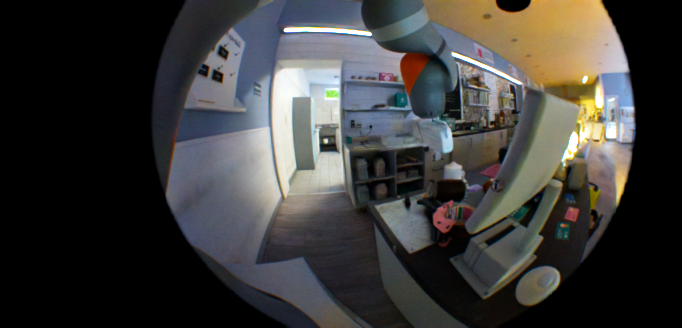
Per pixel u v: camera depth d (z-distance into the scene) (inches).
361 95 85.29
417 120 19.58
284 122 91.55
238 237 14.31
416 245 10.75
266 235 30.29
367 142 81.00
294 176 100.83
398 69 95.05
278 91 72.29
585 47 42.42
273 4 39.26
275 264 5.55
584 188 7.24
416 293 7.00
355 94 83.83
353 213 62.58
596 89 82.99
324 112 245.68
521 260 3.47
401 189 77.99
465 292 3.87
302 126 118.90
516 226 7.09
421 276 6.65
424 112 16.26
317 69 164.85
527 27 70.92
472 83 125.91
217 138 19.87
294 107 115.61
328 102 248.41
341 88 79.99
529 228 4.58
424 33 10.15
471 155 106.30
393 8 7.96
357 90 84.27
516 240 5.55
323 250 34.32
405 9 8.16
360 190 66.39
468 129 125.31
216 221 9.32
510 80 171.25
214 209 10.83
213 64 15.60
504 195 3.92
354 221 55.96
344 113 79.54
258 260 15.72
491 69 136.05
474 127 127.42
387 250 13.93
